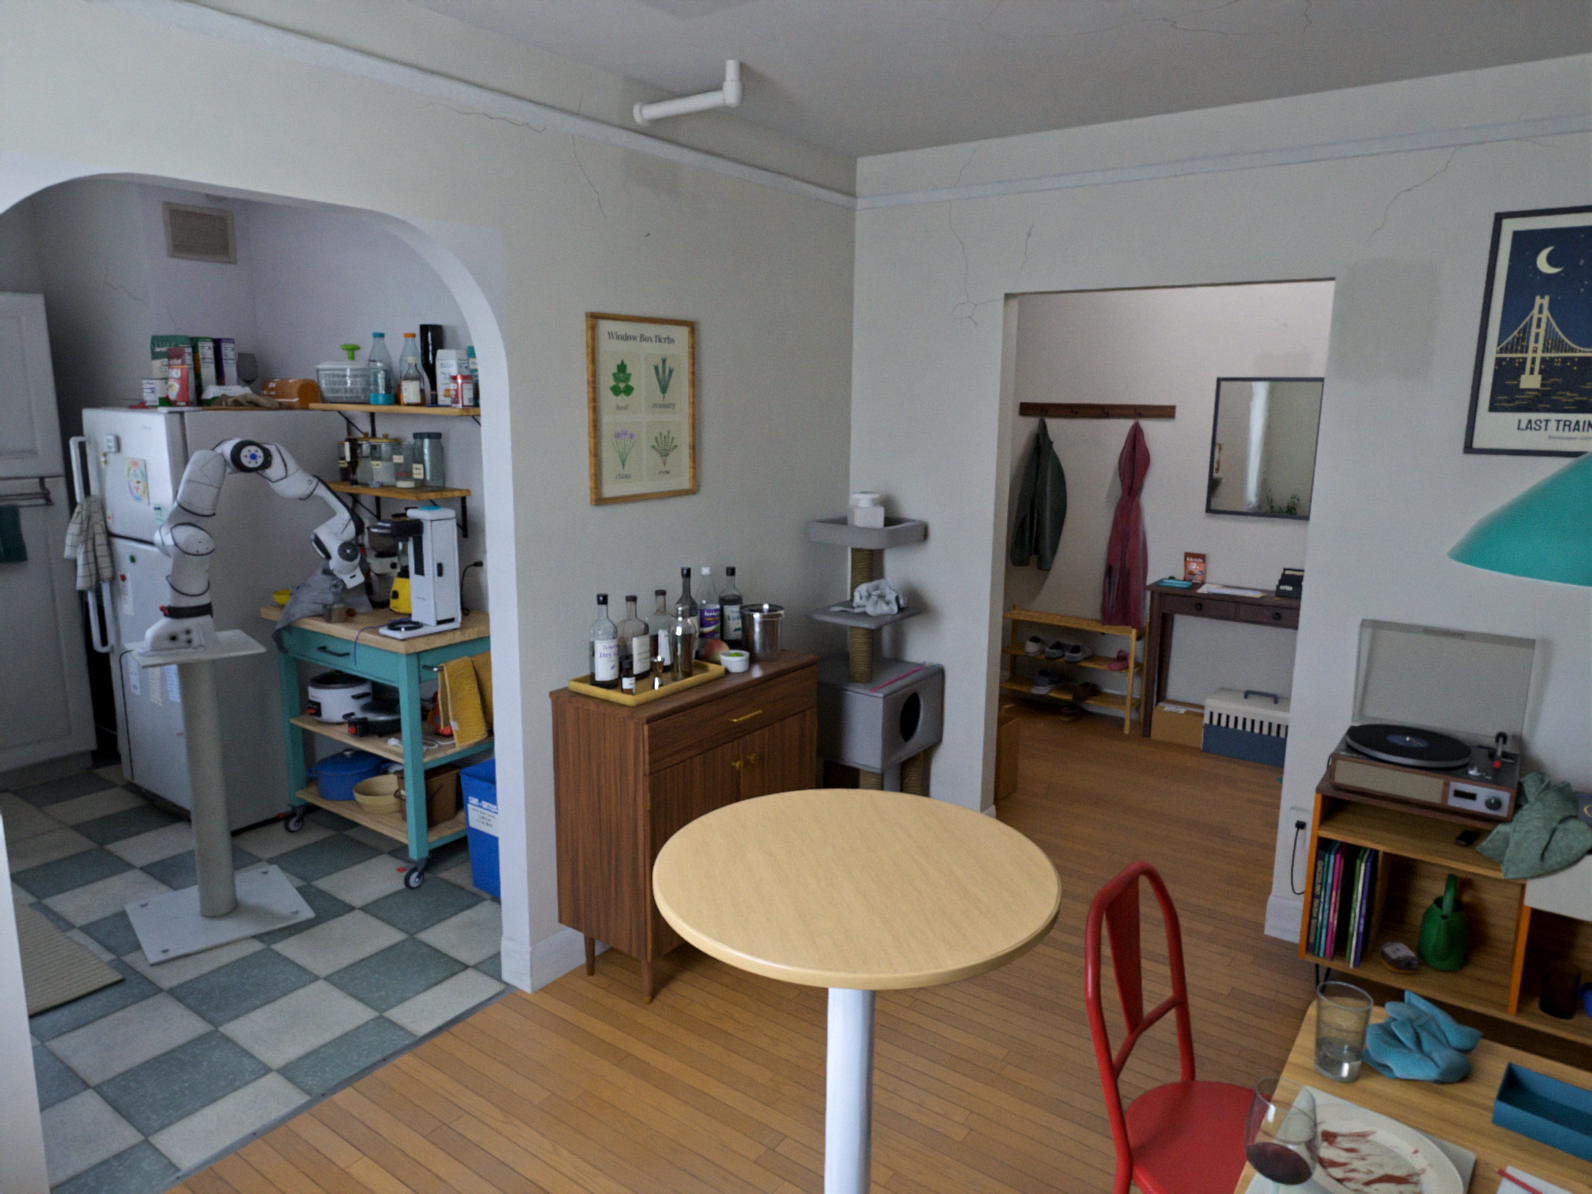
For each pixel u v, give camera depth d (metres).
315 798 4.033
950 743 4.058
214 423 3.844
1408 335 2.983
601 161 2.918
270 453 3.376
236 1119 2.532
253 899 3.576
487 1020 2.930
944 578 3.970
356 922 3.454
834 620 3.600
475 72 2.560
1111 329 5.467
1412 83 2.895
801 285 3.744
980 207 3.676
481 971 3.174
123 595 4.125
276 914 3.477
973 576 3.896
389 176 2.408
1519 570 0.920
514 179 2.689
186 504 3.241
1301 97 3.055
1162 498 5.436
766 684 3.186
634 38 2.620
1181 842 4.143
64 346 4.841
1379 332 3.023
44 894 3.626
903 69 2.845
